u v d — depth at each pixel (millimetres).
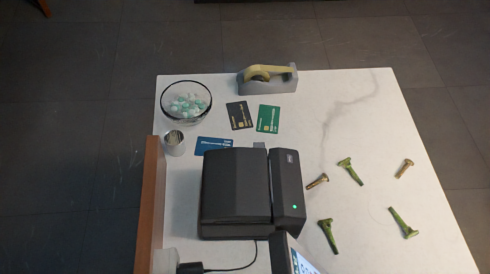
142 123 1997
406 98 2163
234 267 700
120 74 2189
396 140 878
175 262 616
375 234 747
